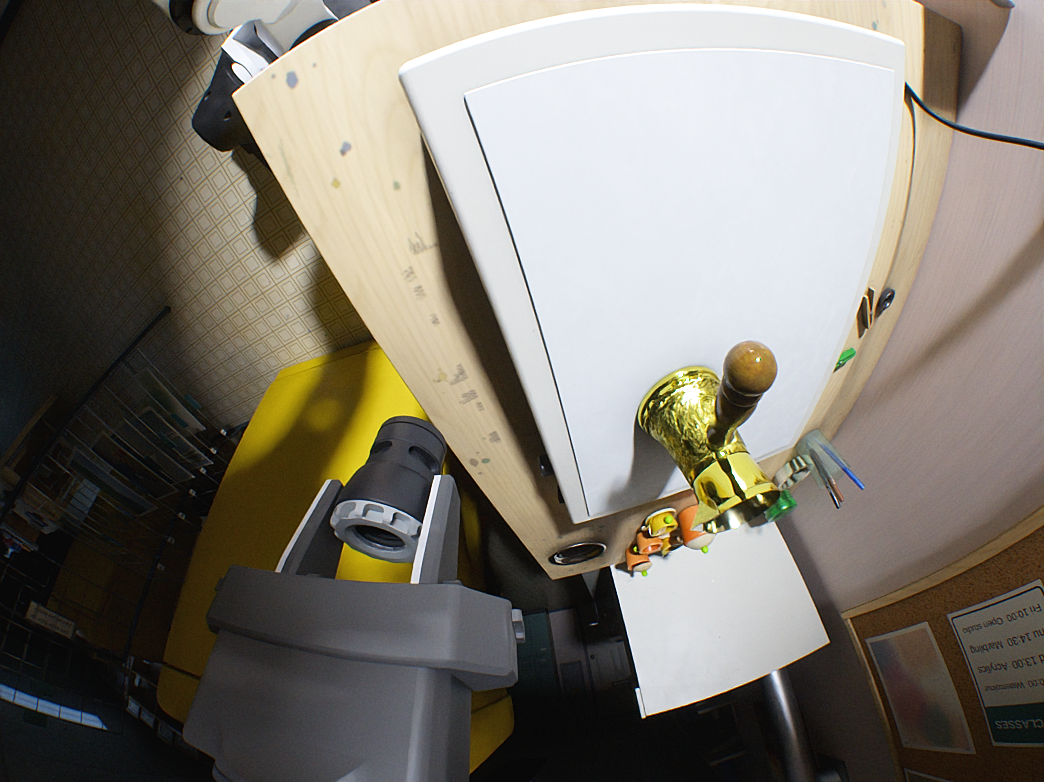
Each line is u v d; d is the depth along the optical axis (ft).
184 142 1.958
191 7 0.399
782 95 0.318
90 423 4.314
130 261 2.591
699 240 0.528
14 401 3.341
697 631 2.034
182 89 1.583
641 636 2.182
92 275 2.491
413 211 0.647
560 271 0.566
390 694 0.202
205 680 0.186
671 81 0.336
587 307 0.622
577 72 0.336
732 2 0.309
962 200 0.401
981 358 0.504
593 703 12.897
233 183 2.424
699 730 4.603
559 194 0.470
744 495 0.529
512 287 0.590
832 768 1.048
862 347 1.044
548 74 0.339
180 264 2.842
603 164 0.436
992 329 0.429
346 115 0.483
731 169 0.429
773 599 1.924
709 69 0.313
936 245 0.602
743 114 0.357
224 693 0.180
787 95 0.316
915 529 0.921
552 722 12.749
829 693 1.458
